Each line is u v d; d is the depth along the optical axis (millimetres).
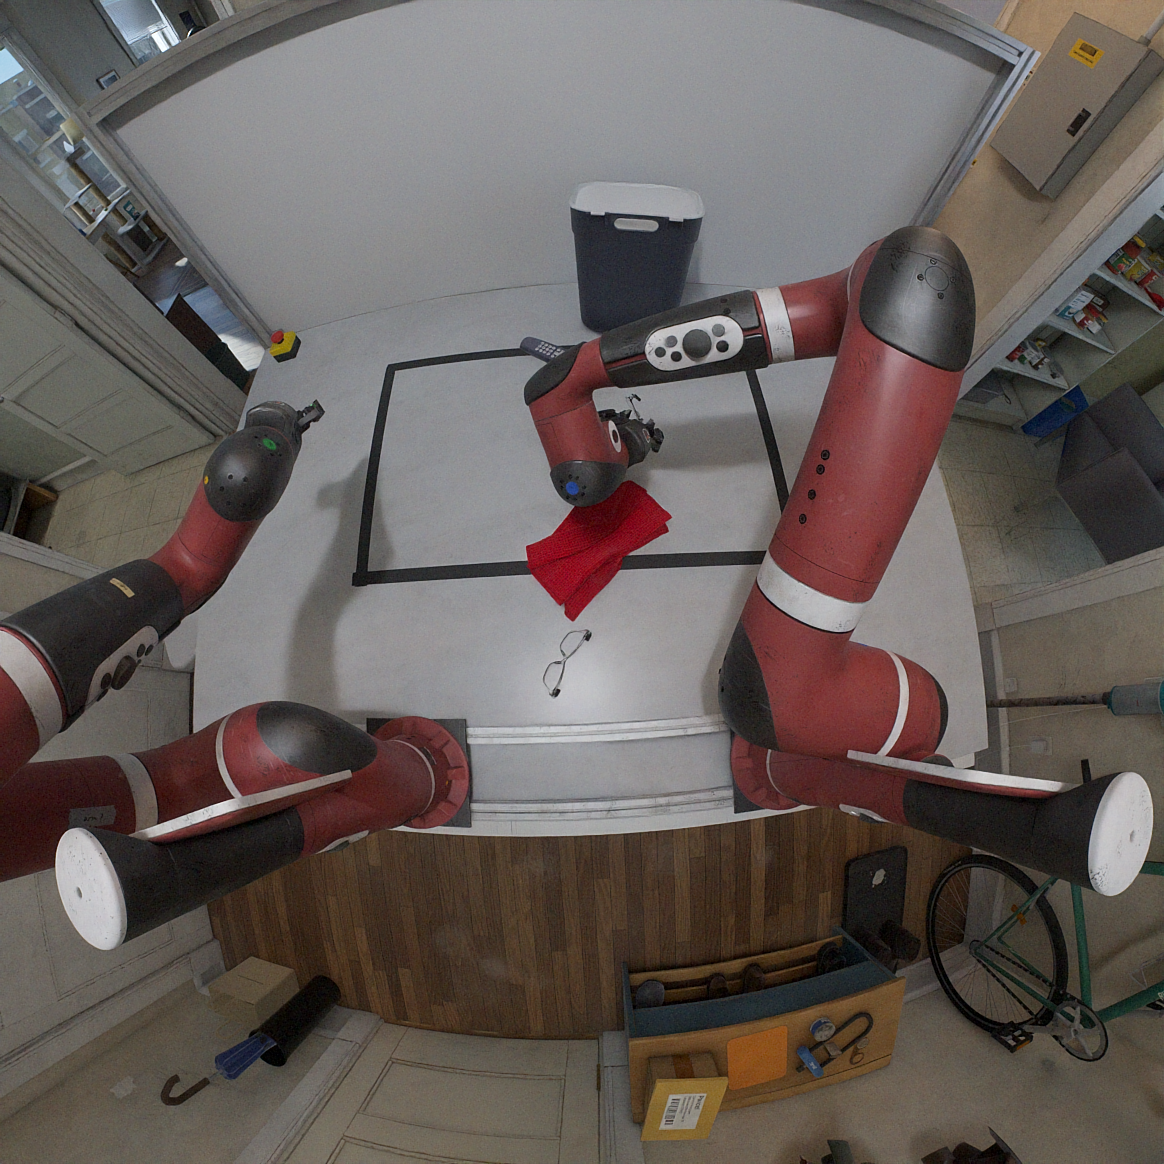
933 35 269
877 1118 564
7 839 139
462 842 1376
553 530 852
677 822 733
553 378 487
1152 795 574
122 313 921
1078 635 917
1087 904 690
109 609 222
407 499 873
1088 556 1577
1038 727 1070
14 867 139
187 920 1119
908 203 642
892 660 393
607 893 1332
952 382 228
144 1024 702
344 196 645
